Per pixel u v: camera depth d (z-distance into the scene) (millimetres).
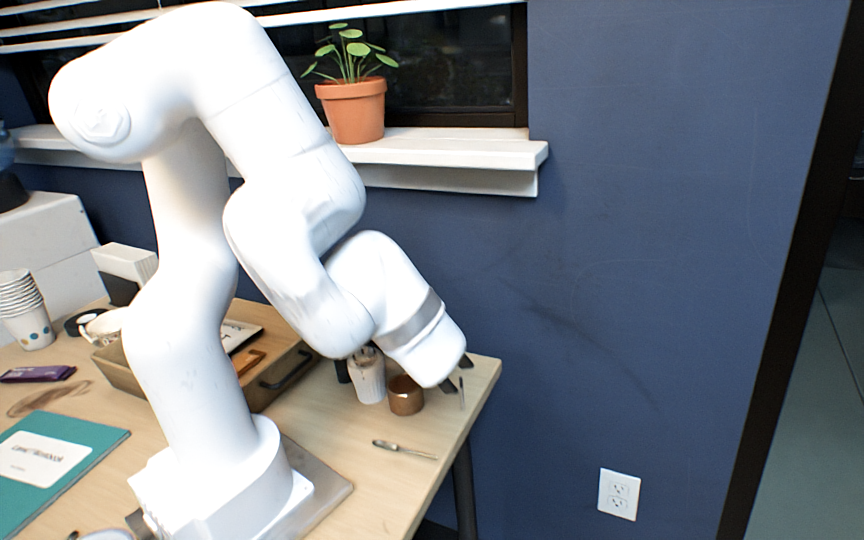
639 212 686
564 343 836
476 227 808
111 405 765
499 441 1009
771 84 560
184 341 436
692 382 767
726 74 574
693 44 575
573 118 668
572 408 890
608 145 664
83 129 345
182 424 467
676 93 604
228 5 355
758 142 590
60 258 1134
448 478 1136
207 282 488
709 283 689
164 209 510
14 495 611
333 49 784
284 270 379
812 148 571
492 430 1004
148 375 439
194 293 462
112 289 1029
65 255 1143
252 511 512
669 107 614
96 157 364
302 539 536
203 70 344
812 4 516
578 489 974
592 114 656
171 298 441
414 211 846
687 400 784
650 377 794
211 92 351
